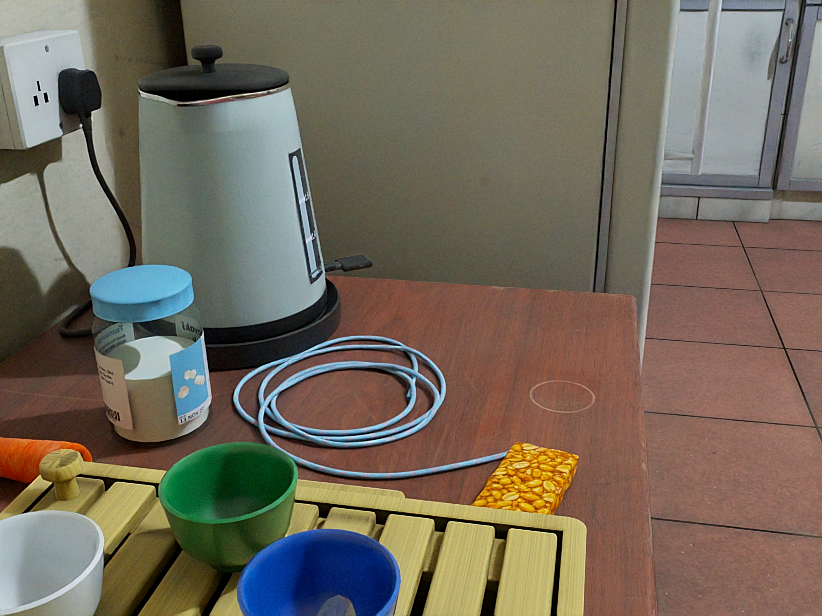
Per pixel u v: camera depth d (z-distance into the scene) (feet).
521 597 1.225
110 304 1.799
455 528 1.367
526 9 2.912
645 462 1.867
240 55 3.179
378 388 2.170
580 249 3.211
